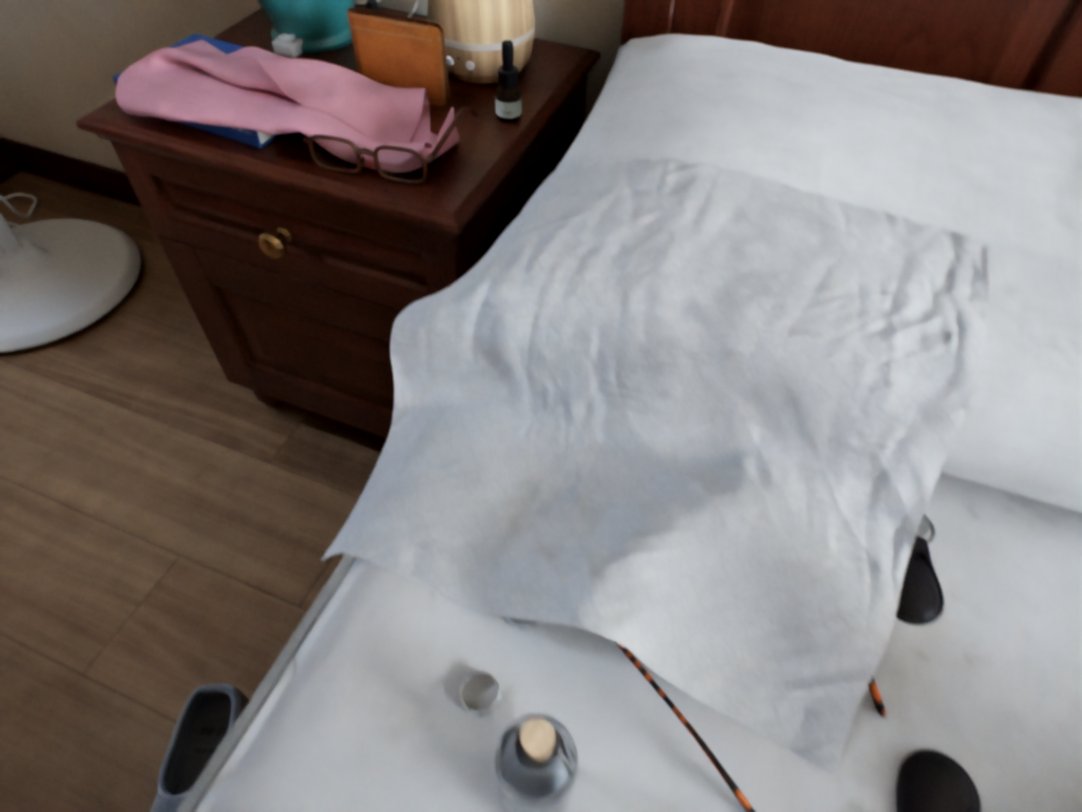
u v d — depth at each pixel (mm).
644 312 484
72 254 1422
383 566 460
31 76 1439
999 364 445
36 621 990
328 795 376
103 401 1242
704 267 488
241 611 1005
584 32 946
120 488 1130
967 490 513
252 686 940
